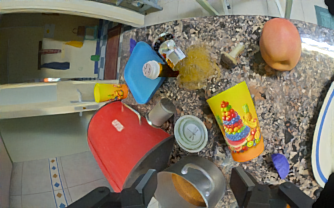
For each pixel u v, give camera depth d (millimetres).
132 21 1690
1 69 1771
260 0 614
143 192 74
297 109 124
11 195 184
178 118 348
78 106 687
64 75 2964
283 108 148
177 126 328
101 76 3294
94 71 3486
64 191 319
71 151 558
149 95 397
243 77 210
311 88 99
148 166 318
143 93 459
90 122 527
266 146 170
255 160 185
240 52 209
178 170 243
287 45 94
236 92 168
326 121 64
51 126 729
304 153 100
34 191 259
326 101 66
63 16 2500
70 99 759
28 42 2120
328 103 63
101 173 458
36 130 633
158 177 302
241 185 62
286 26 90
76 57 3064
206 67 274
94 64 3443
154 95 419
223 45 236
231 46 222
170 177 337
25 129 599
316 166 63
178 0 1279
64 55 2827
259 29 169
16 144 445
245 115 161
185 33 308
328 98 63
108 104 556
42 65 2464
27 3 770
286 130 140
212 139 269
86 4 1232
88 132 525
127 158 322
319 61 79
